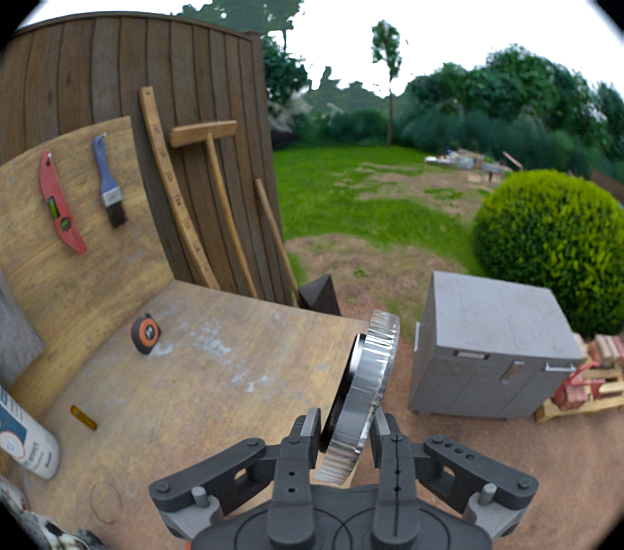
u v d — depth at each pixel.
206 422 0.307
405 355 1.410
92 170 0.346
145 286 0.562
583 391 0.660
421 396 0.949
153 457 0.240
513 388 0.739
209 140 0.674
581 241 1.083
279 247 1.272
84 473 0.166
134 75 0.391
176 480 0.054
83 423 0.228
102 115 0.359
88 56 0.217
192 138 0.610
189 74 0.576
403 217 3.295
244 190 1.056
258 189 1.119
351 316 1.750
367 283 2.071
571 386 0.726
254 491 0.076
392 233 2.900
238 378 0.380
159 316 0.523
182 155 0.681
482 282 1.024
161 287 0.618
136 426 0.279
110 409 0.294
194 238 0.705
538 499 0.434
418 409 1.017
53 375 0.277
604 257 0.896
